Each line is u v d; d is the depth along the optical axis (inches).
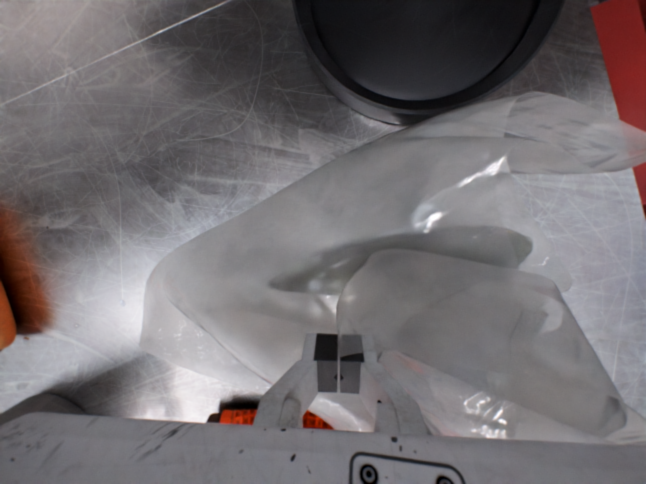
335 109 7.41
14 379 9.18
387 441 2.58
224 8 7.44
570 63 6.79
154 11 7.62
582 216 7.09
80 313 8.71
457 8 6.35
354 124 7.40
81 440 2.60
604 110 6.82
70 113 8.12
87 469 2.37
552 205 7.13
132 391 8.80
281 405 3.23
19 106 8.25
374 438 2.61
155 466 2.38
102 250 8.44
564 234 7.17
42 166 8.36
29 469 2.37
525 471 2.30
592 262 7.17
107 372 8.82
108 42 7.82
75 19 7.84
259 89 7.55
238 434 2.66
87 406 9.01
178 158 7.94
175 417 8.74
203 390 8.56
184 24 7.57
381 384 3.50
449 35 6.42
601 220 7.06
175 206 8.09
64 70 8.01
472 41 6.38
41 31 7.97
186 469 2.36
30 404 8.56
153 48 7.71
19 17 7.99
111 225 8.33
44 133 8.26
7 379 9.21
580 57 6.76
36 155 8.35
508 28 6.29
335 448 2.51
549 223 7.18
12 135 8.36
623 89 16.66
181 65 7.69
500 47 6.34
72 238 8.49
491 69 6.46
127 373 8.75
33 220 8.56
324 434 2.65
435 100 6.53
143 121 7.94
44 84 8.12
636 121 16.75
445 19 6.39
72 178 8.31
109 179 8.20
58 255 8.59
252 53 7.48
